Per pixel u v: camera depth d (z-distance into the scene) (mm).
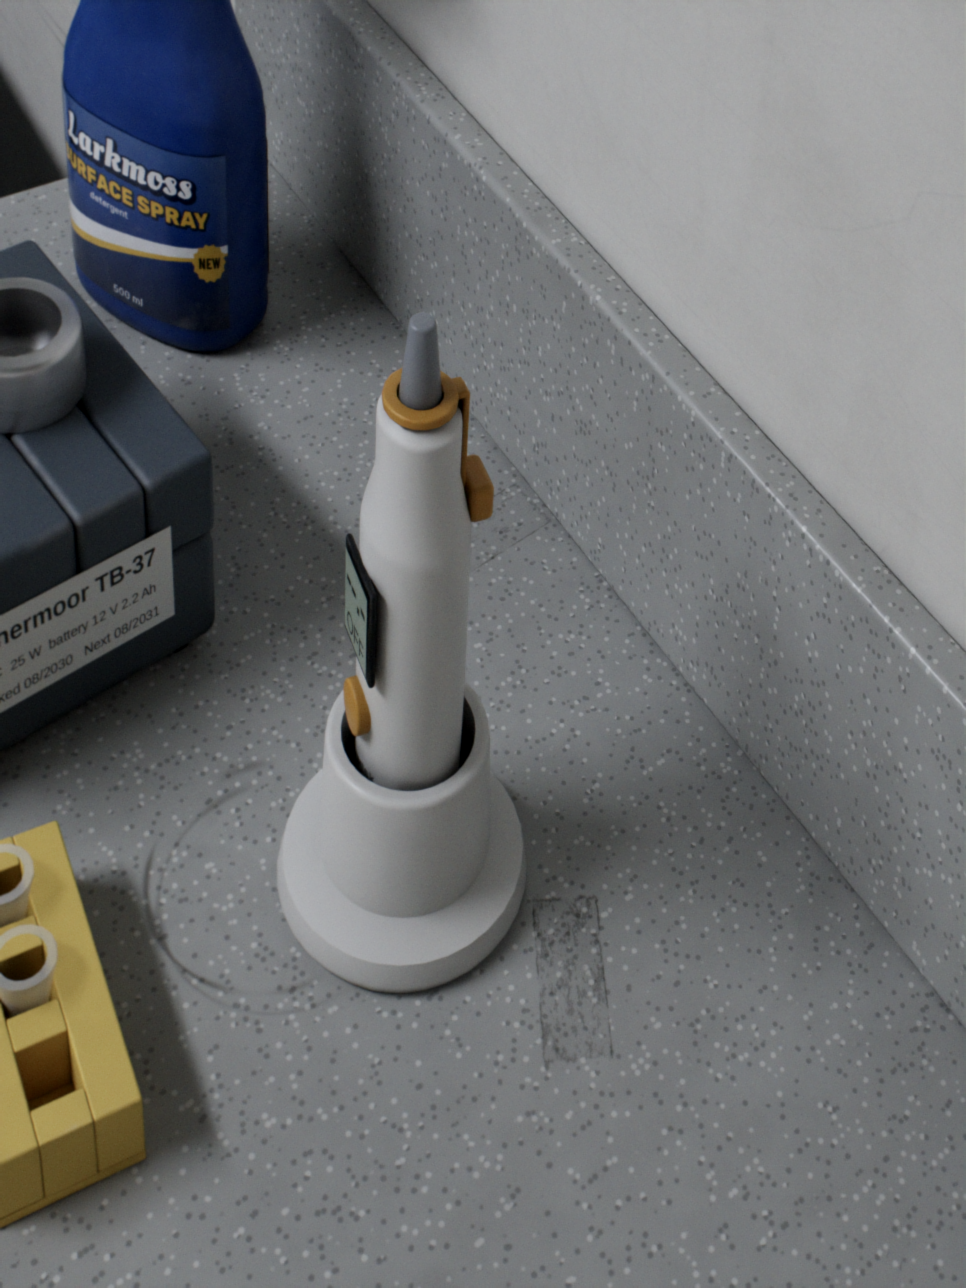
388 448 493
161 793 586
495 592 674
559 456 691
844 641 583
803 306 588
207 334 725
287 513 681
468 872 563
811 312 585
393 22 747
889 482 576
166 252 707
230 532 669
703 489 623
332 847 553
